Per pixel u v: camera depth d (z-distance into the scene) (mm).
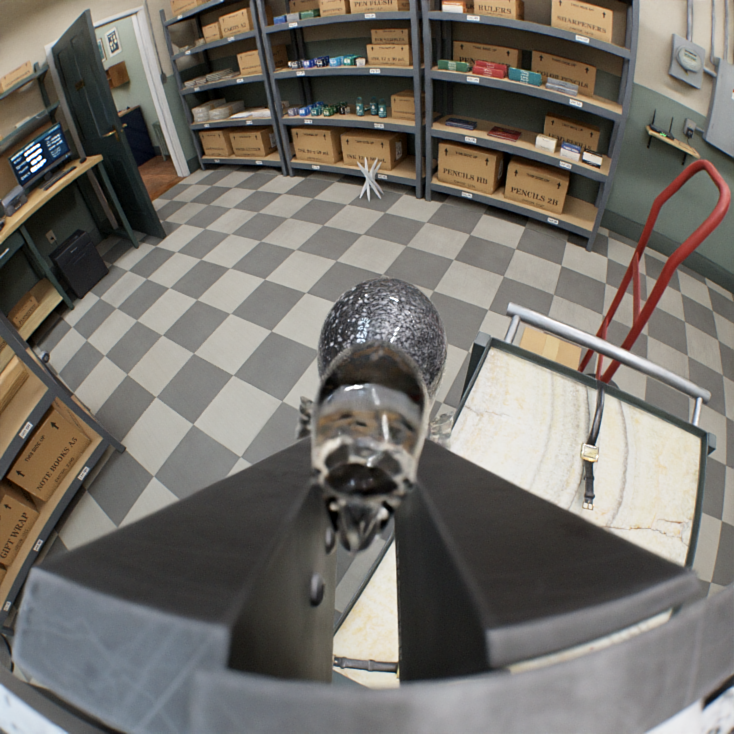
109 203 2698
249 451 1507
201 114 2842
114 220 2875
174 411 1649
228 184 3070
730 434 1274
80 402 1529
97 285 2384
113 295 2266
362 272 2103
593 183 2117
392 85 2309
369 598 406
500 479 55
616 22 1082
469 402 557
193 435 1567
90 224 2657
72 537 1266
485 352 589
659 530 396
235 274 2207
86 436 1362
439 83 2090
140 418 1638
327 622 65
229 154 3133
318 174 2962
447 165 2280
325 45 2203
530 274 2014
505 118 2117
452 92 2121
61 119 1834
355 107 2502
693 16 639
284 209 2630
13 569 984
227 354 1827
